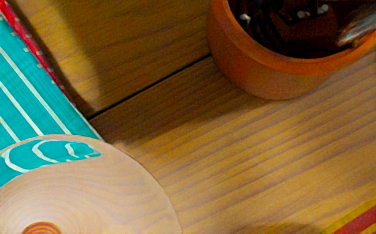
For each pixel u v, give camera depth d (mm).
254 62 418
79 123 472
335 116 506
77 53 509
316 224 495
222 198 496
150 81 507
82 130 471
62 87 487
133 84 506
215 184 498
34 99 473
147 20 513
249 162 500
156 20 513
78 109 503
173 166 499
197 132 502
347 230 492
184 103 505
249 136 503
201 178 498
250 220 495
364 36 395
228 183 498
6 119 471
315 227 495
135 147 500
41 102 473
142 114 504
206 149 501
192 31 512
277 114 505
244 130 503
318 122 505
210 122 504
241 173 499
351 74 510
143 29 512
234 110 505
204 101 506
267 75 433
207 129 503
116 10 514
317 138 503
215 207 495
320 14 454
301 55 503
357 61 511
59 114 472
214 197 496
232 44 421
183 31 512
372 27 324
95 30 511
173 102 505
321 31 506
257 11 449
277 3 493
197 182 498
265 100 506
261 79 448
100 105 504
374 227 493
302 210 496
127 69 508
